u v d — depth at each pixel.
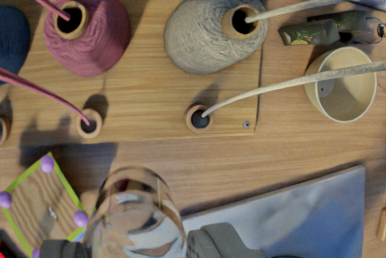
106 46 0.212
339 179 0.514
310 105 0.470
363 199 0.555
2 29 0.161
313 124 0.481
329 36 0.332
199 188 0.414
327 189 0.506
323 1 0.135
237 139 0.425
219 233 0.069
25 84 0.086
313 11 0.432
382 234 0.610
